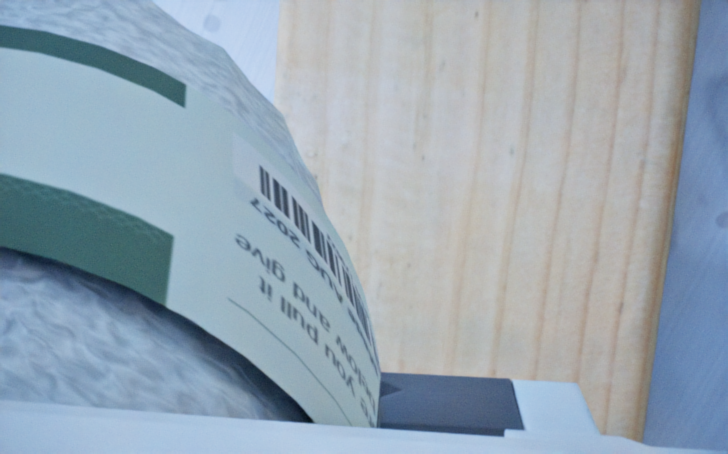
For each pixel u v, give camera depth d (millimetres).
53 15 171
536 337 378
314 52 368
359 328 158
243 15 461
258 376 134
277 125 186
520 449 74
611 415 381
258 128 179
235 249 140
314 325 144
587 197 366
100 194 134
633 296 372
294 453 71
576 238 370
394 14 362
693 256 458
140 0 185
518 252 373
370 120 370
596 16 354
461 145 368
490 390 122
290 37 369
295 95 372
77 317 124
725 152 448
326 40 367
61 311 123
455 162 369
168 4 464
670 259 460
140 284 127
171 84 159
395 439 74
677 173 365
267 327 135
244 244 142
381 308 383
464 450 73
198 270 133
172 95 157
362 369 151
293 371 134
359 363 150
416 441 74
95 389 118
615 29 354
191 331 131
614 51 356
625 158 362
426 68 364
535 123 363
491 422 113
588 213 367
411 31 362
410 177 372
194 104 159
